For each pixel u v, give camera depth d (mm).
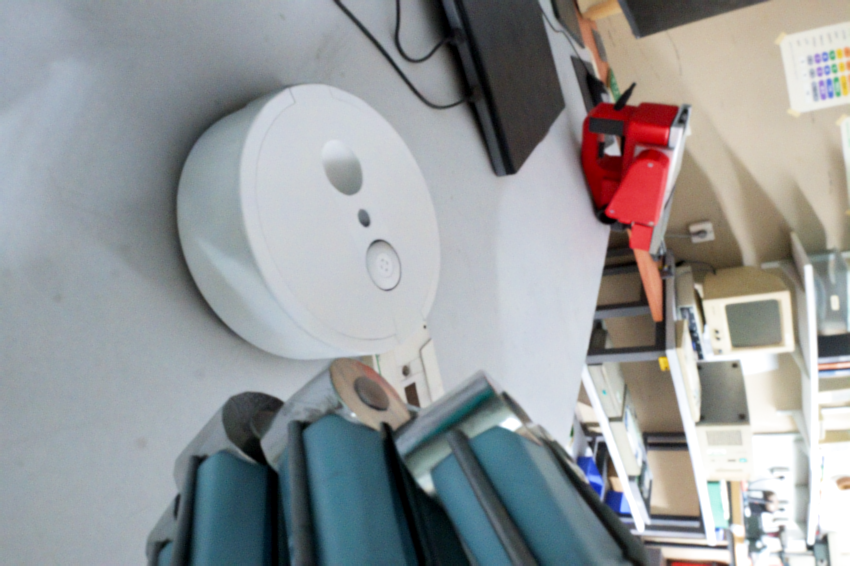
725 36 1565
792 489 2587
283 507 63
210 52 241
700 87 1691
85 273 176
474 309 437
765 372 2257
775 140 1690
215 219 193
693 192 1918
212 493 69
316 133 228
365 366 83
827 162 1657
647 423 2732
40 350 158
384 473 63
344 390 71
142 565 170
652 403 2633
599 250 915
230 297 203
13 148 160
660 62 1695
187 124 224
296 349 224
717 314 1794
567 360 636
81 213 178
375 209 257
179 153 218
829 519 2614
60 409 160
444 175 434
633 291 2281
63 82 177
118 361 180
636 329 2396
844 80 1486
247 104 238
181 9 229
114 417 175
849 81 1481
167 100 216
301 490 60
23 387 151
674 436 2610
